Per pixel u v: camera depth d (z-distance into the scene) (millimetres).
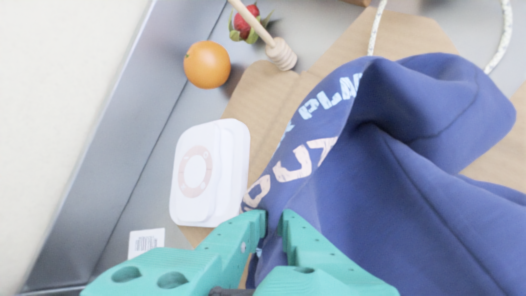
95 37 344
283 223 120
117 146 384
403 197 164
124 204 431
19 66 315
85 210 398
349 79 154
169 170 385
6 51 304
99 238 432
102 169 386
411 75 155
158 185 394
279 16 319
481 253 132
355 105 190
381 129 208
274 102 296
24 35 306
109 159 386
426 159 162
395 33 234
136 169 417
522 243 126
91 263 444
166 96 393
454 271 144
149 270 64
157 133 411
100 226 424
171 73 383
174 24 356
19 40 306
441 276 150
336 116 148
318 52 278
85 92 364
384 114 191
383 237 173
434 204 148
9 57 307
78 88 358
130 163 407
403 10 236
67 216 387
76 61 344
